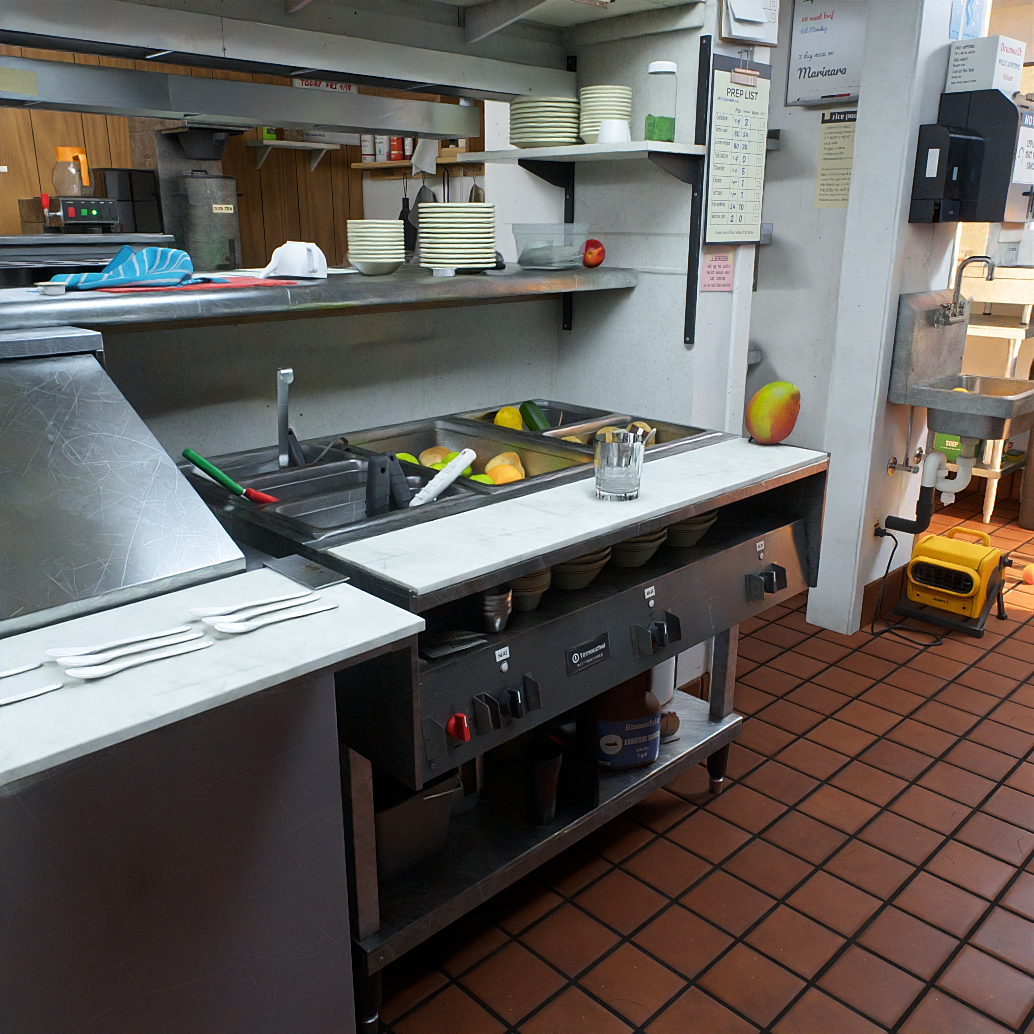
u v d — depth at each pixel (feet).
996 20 14.285
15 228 12.742
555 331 8.215
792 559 6.428
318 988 4.084
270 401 6.421
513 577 4.371
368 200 16.302
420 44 6.589
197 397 6.049
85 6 4.957
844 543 10.150
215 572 3.600
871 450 9.733
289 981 3.958
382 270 6.422
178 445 6.029
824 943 5.952
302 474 5.705
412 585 4.001
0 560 3.272
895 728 8.473
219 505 5.083
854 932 6.048
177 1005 3.586
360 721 4.451
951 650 10.010
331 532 4.595
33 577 3.263
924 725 8.525
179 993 3.581
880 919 6.158
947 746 8.188
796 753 8.071
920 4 8.517
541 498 5.247
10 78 5.029
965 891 6.419
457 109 7.102
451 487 5.366
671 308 7.343
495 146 8.307
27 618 3.147
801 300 11.013
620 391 7.880
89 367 4.262
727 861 6.712
